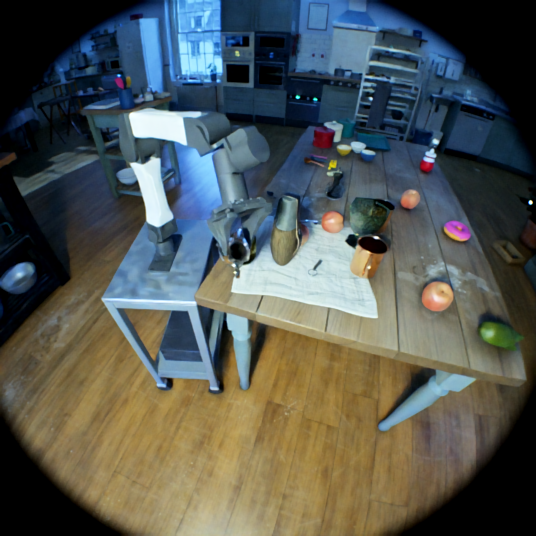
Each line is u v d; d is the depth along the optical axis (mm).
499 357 580
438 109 3983
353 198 1120
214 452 1093
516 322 1616
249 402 1259
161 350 1107
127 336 906
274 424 1188
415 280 770
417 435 1142
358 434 1156
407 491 969
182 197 2673
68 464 993
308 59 4220
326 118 4328
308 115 4378
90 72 4847
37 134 4683
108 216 2403
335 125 1630
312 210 1037
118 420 1163
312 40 3992
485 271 809
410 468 1039
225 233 517
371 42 3745
